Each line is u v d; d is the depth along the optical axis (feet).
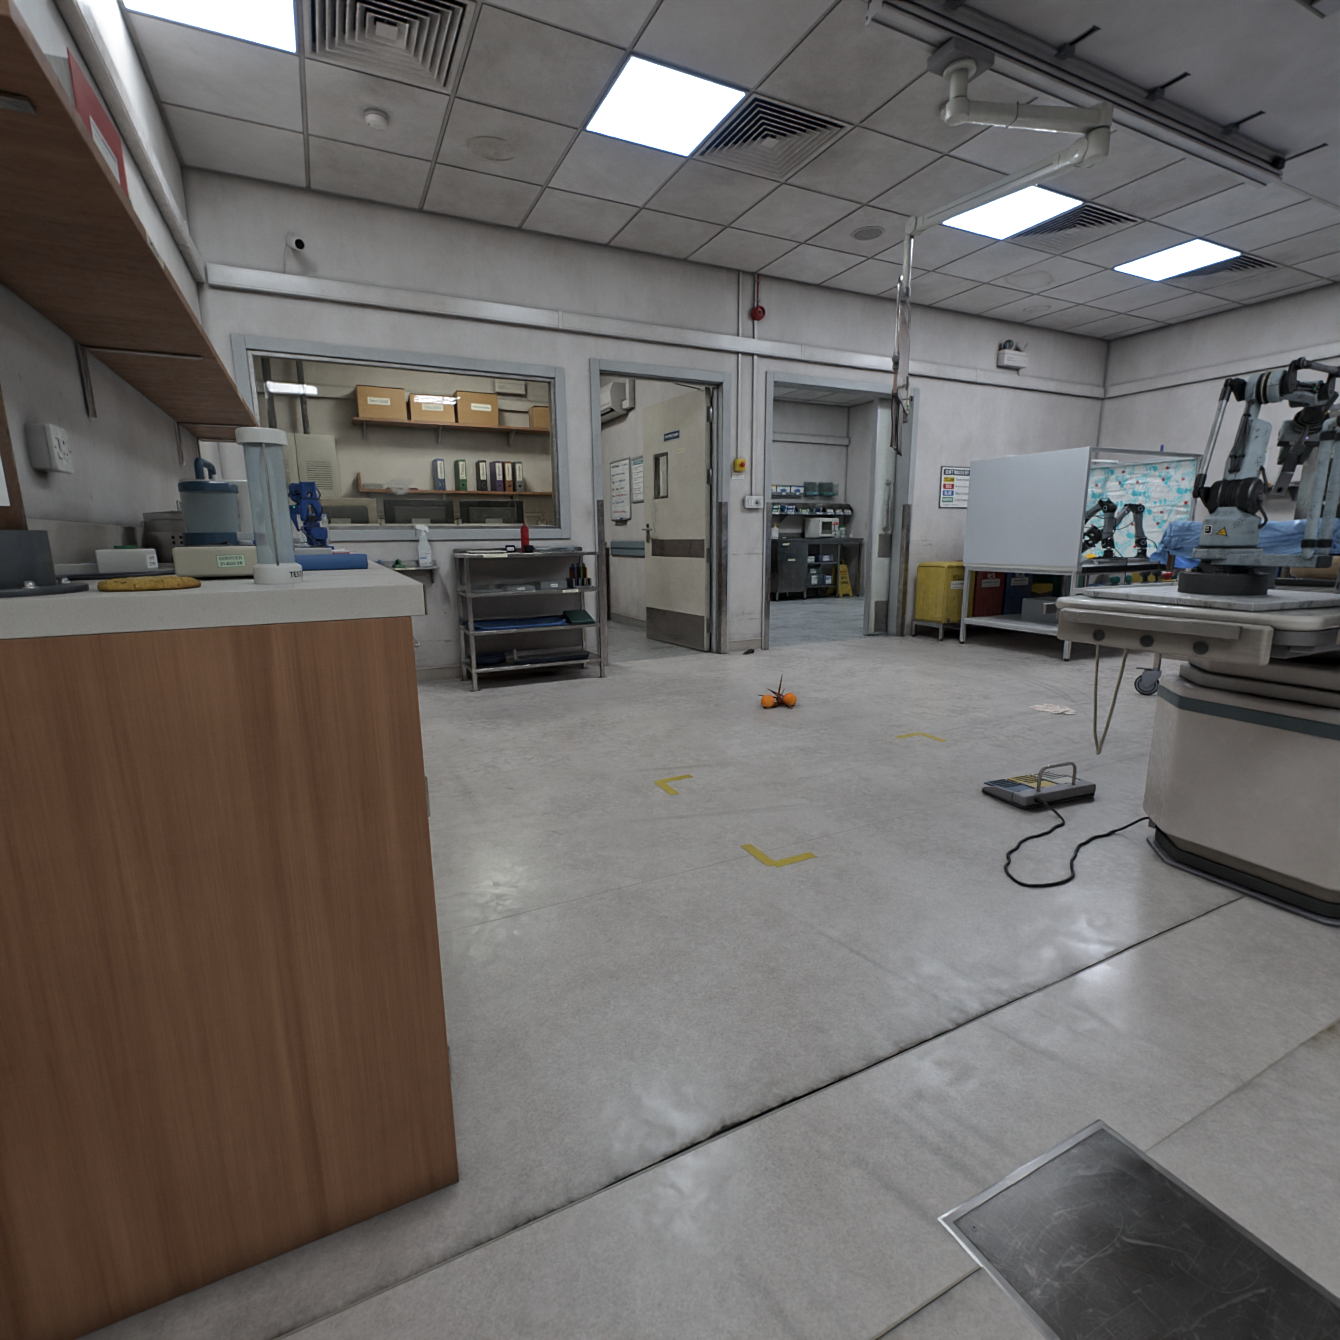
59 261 3.757
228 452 12.665
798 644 19.693
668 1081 3.954
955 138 11.118
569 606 16.131
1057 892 5.981
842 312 18.098
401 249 13.341
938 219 11.472
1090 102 9.582
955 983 4.787
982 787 8.469
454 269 13.815
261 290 12.374
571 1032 4.355
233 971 2.729
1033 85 9.245
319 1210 3.058
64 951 2.466
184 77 9.449
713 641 18.421
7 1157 2.496
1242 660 4.181
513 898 5.982
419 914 3.028
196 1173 2.798
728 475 17.375
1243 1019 4.406
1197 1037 4.254
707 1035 4.315
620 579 24.610
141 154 7.990
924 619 20.528
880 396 19.580
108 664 2.379
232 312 12.333
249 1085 2.831
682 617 19.385
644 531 22.370
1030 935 5.347
